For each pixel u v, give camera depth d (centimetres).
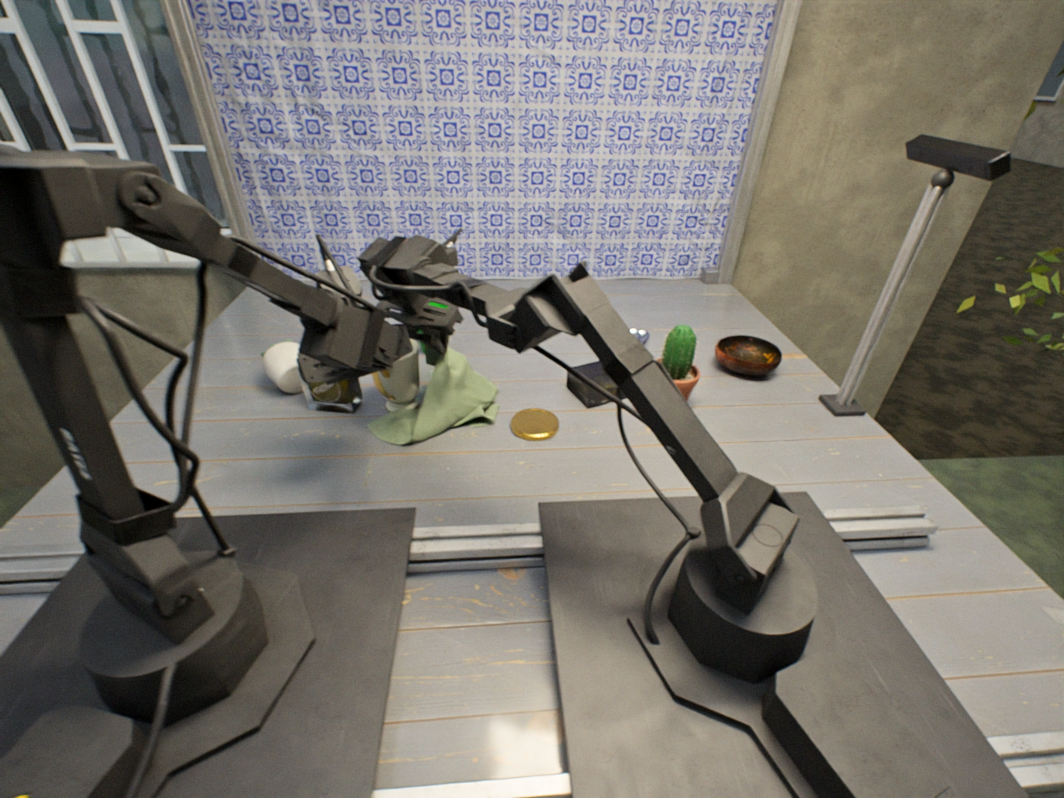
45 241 28.7
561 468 80.7
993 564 67.3
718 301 138.0
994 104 140.0
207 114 114.8
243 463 79.6
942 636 58.6
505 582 63.0
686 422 47.5
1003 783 42.8
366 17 110.8
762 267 162.2
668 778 42.4
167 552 39.3
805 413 95.1
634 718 46.2
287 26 110.7
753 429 90.6
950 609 61.6
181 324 158.6
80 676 47.0
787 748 43.1
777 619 45.7
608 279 149.3
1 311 29.8
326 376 67.9
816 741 40.1
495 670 54.0
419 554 61.8
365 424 88.7
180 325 158.8
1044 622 60.5
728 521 44.0
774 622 45.5
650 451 84.7
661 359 95.4
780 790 41.9
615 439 87.1
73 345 32.0
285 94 117.6
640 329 122.5
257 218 132.7
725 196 139.4
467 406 89.4
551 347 113.8
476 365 106.4
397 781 45.6
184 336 161.0
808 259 161.8
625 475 79.7
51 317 30.6
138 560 37.9
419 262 62.8
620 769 42.8
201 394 94.9
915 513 69.1
